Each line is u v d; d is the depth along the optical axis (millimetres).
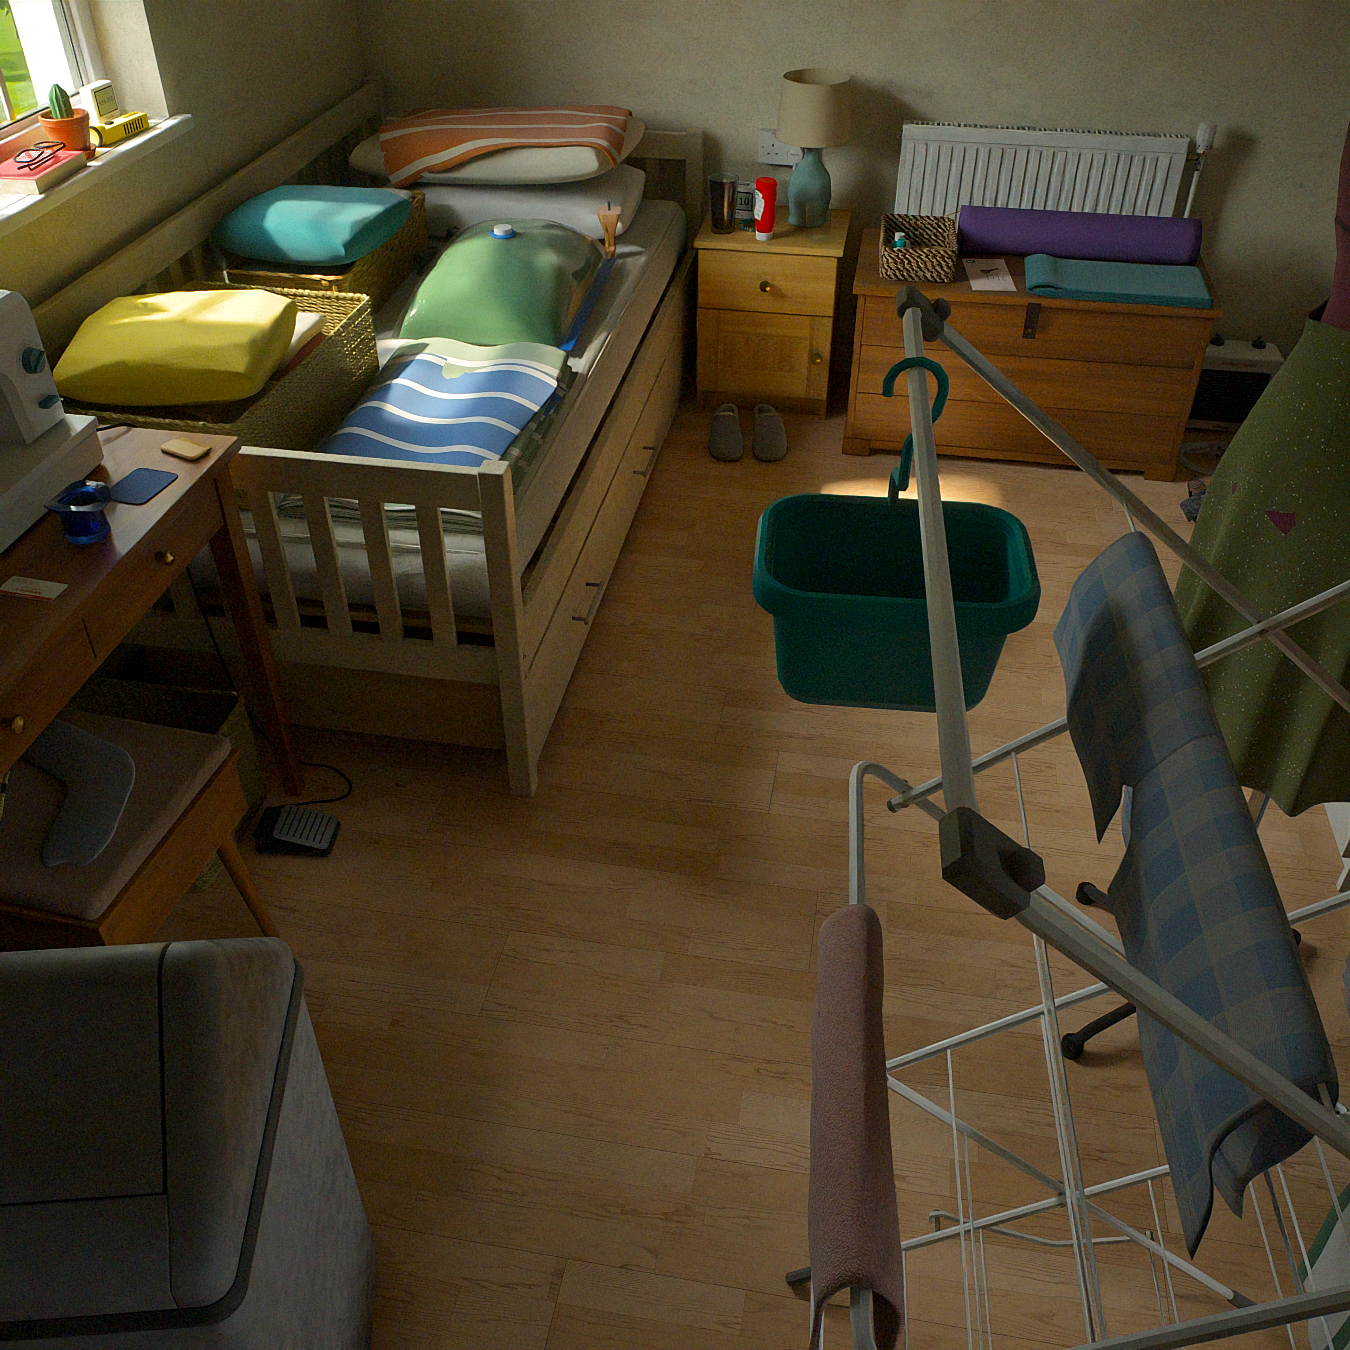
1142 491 3355
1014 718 2618
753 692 2683
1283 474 1433
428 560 2145
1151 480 3401
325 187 2919
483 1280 1694
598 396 2751
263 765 2499
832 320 3474
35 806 1763
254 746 2346
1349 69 3213
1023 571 846
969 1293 1682
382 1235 1743
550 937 2158
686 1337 1636
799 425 3648
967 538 920
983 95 3398
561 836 2347
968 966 2111
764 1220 1761
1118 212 3437
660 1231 1749
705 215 3722
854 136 3518
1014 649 2805
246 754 2317
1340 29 3164
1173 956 652
